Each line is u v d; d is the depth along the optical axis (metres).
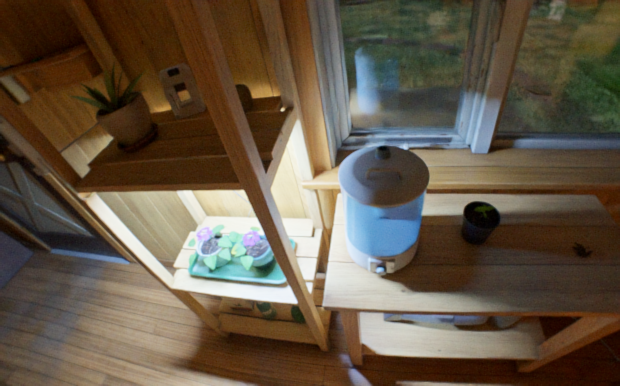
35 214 1.518
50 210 1.453
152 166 0.561
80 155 1.018
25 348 1.344
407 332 0.990
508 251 0.639
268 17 0.530
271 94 0.727
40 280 1.693
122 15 0.602
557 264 0.590
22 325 1.455
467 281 0.609
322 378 1.094
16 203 1.472
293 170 0.916
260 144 0.545
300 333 1.130
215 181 0.486
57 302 1.540
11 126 0.445
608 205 0.795
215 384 1.124
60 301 1.543
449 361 1.053
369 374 1.076
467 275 0.619
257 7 0.567
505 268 0.611
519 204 0.729
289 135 0.642
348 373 1.092
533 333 0.891
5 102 0.434
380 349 0.965
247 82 0.709
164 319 1.379
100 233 1.469
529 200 0.732
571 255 0.596
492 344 0.898
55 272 1.725
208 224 1.091
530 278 0.581
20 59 0.724
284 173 0.929
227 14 0.585
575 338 0.675
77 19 0.564
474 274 0.617
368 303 0.617
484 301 0.568
